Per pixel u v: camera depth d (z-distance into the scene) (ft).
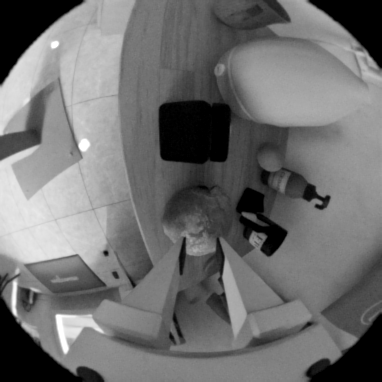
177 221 0.479
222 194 0.559
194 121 0.355
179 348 1.760
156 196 0.537
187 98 0.431
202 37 0.314
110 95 1.595
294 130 0.811
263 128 0.691
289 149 0.903
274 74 0.244
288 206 1.028
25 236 1.262
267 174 0.793
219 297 1.645
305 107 0.263
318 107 0.231
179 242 0.326
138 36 0.222
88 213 2.169
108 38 0.921
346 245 0.538
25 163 1.032
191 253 0.550
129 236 2.863
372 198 0.343
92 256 2.502
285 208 1.059
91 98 1.440
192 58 0.356
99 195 2.187
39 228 1.533
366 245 0.361
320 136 0.641
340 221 0.602
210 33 0.311
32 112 0.788
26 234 1.284
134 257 3.172
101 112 1.651
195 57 0.358
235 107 0.475
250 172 0.777
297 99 0.258
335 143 0.552
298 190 0.634
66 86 1.048
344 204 0.568
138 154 0.436
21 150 0.653
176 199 0.523
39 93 0.712
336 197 0.625
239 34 0.350
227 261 0.240
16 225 1.048
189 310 2.846
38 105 0.822
